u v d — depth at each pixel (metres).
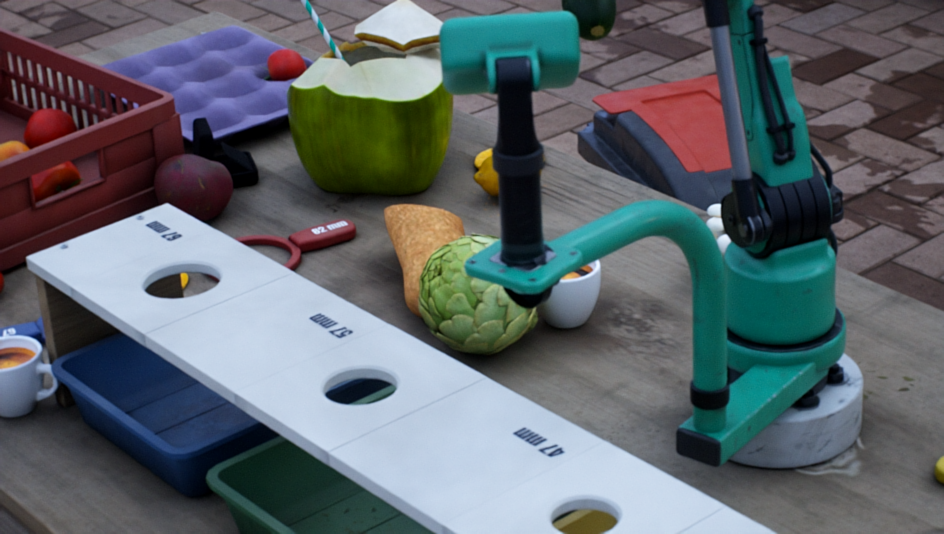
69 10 5.354
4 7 5.420
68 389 1.874
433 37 2.210
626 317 1.973
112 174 2.191
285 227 2.192
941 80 4.592
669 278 2.040
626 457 1.476
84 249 1.827
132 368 1.881
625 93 3.303
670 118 3.199
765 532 1.381
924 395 1.814
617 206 2.191
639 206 1.477
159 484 1.758
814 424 1.705
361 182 2.225
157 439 1.708
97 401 1.768
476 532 1.403
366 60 2.294
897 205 4.038
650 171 3.101
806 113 4.464
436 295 1.872
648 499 1.426
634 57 4.807
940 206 4.023
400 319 1.997
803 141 1.663
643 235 1.477
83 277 1.778
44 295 1.829
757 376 1.682
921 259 3.827
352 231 2.151
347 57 2.284
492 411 1.543
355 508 1.706
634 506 1.420
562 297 1.930
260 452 1.682
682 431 1.616
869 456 1.732
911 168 4.186
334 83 2.174
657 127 3.157
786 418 1.704
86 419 1.838
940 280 3.755
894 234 3.925
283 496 1.703
